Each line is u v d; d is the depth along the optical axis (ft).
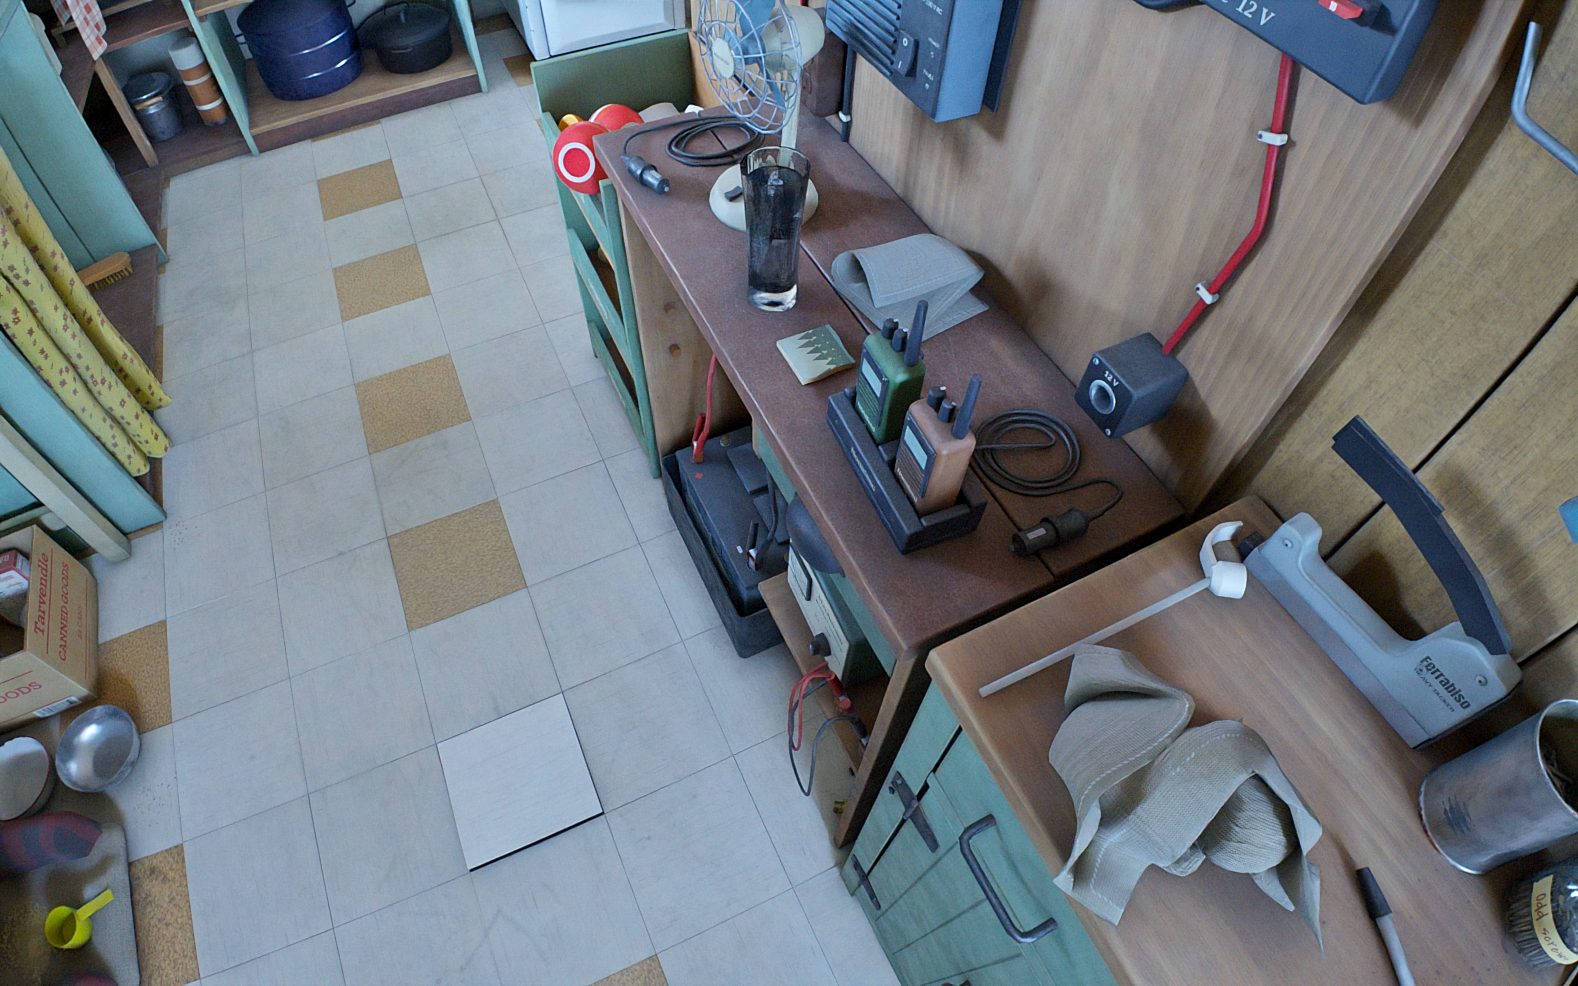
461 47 8.618
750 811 4.280
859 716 3.525
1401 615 1.774
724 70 2.559
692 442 4.722
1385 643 1.653
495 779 4.341
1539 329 1.299
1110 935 1.461
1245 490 2.122
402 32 8.001
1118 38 1.898
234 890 3.964
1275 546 1.814
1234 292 1.865
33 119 5.524
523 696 4.641
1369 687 1.708
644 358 4.409
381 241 7.052
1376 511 1.803
